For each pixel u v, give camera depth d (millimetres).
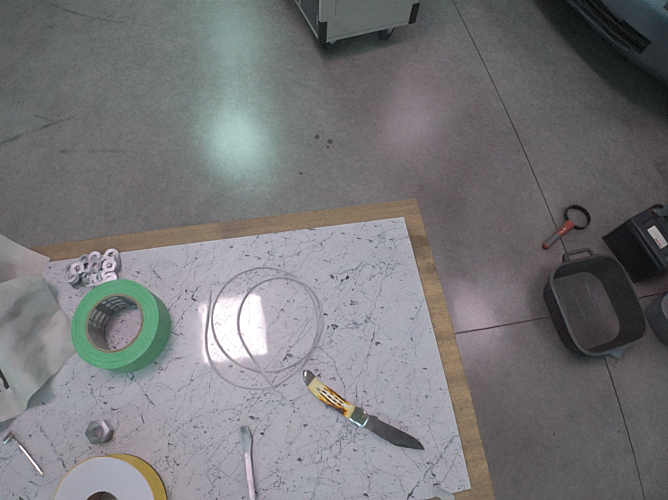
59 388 524
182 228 632
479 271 1555
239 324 574
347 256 624
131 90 1848
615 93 2009
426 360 566
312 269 613
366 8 1738
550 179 1749
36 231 1535
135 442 504
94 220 1567
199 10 2100
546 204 1700
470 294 1515
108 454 495
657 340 1470
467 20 2165
